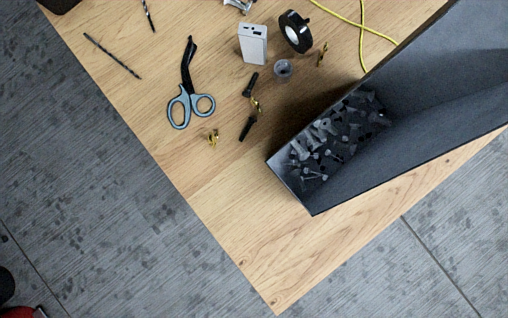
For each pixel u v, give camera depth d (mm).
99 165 1387
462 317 1359
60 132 1394
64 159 1388
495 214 1384
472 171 1394
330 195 380
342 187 369
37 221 1372
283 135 495
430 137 279
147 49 501
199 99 493
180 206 1379
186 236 1372
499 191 1390
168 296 1358
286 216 488
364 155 431
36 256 1364
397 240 1376
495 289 1366
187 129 495
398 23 506
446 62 305
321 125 469
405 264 1370
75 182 1382
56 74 1408
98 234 1371
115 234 1371
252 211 488
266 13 505
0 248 1364
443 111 325
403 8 507
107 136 1394
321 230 487
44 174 1383
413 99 406
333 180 444
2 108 1399
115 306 1354
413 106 418
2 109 1398
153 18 504
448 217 1382
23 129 1394
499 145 1401
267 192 490
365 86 498
